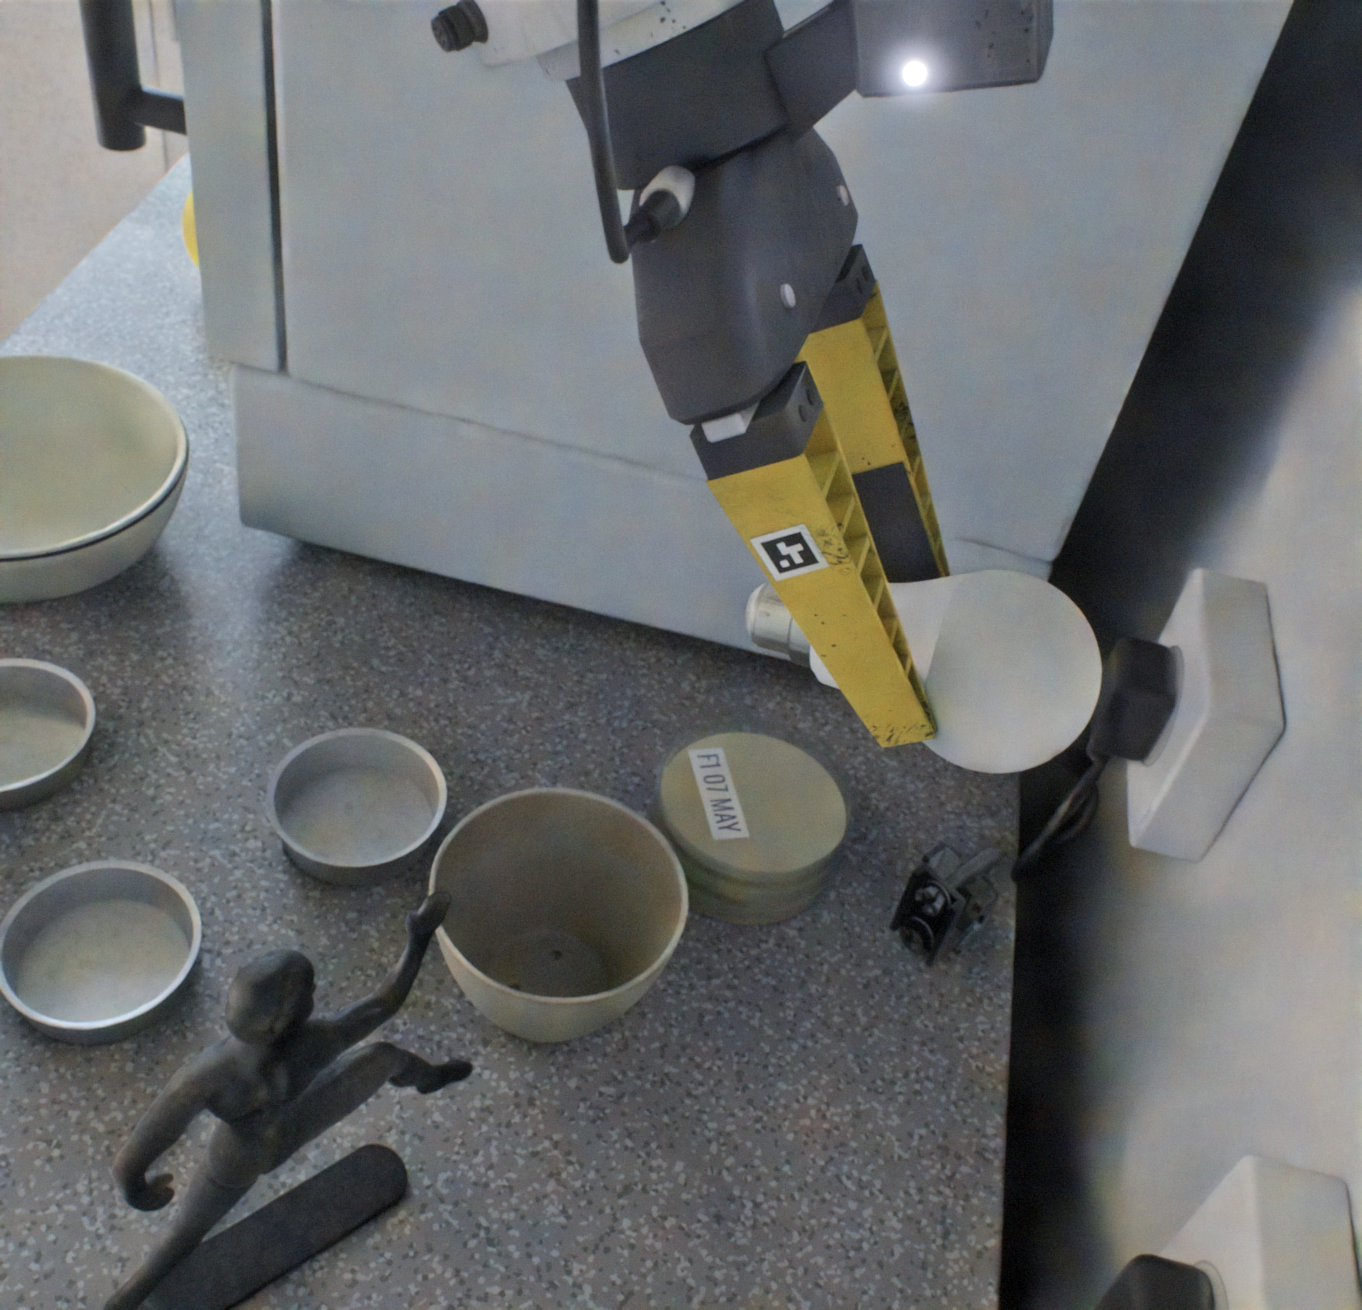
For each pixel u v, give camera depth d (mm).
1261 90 812
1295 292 667
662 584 745
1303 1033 476
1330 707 517
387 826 674
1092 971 726
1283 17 515
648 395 671
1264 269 724
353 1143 570
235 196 650
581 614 792
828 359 437
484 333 667
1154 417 874
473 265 645
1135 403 933
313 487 749
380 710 725
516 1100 591
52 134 1897
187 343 913
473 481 726
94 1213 538
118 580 763
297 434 728
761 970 650
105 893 626
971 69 337
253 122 624
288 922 635
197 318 933
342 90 603
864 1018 639
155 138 1870
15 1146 552
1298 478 605
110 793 669
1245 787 575
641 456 695
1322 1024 464
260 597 768
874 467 452
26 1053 578
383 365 690
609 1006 557
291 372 705
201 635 744
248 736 703
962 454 658
